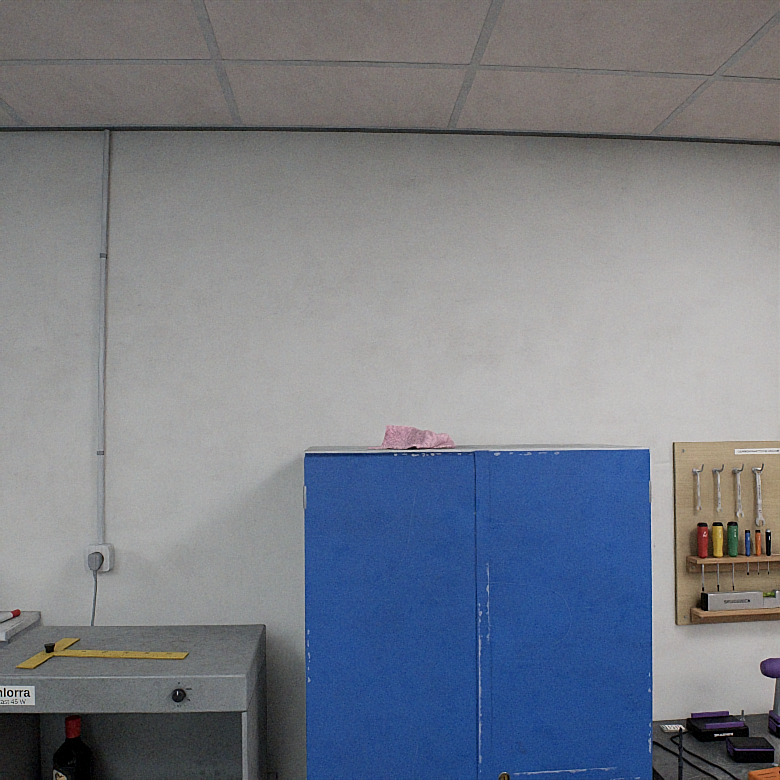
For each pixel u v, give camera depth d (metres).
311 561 1.618
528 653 1.639
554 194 2.129
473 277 2.101
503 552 1.647
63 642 1.700
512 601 1.643
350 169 2.094
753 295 2.155
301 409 2.051
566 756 1.633
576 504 1.663
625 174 2.147
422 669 1.622
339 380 2.062
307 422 2.050
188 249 2.052
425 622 1.628
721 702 2.088
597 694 1.645
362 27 1.532
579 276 2.122
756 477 2.093
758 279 2.158
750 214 2.167
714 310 2.144
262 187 2.075
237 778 1.862
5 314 2.010
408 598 1.628
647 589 1.664
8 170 2.030
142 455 2.016
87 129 2.040
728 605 2.042
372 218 2.091
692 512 2.094
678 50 1.622
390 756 1.608
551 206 2.127
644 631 1.659
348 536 1.626
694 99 1.868
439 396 2.078
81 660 1.579
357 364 2.067
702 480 2.101
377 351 2.073
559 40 1.586
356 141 2.099
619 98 1.873
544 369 2.102
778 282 2.162
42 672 1.495
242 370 2.046
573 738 1.636
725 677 2.092
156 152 2.060
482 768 1.617
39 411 2.004
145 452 2.017
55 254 2.027
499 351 2.096
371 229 2.089
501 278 2.107
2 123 1.974
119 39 1.559
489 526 1.645
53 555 1.987
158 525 2.010
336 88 1.817
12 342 2.008
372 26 1.529
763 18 1.479
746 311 2.151
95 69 1.688
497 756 1.623
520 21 1.510
